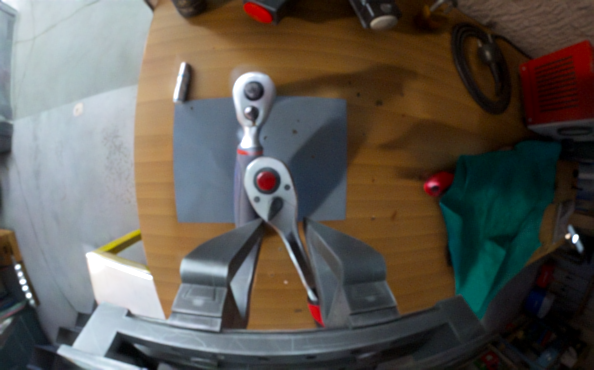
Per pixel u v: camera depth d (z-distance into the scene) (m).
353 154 0.194
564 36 0.134
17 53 0.524
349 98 0.185
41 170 0.742
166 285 0.185
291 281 0.204
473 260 0.240
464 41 0.193
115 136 0.844
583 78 0.107
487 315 1.541
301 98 0.179
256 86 0.118
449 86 0.199
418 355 0.064
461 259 0.220
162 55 0.151
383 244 0.212
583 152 0.207
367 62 0.182
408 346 0.065
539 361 0.990
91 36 0.682
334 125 0.187
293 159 0.186
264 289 0.201
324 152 0.189
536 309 1.557
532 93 0.192
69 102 0.732
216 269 0.064
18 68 0.554
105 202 0.883
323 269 0.109
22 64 0.559
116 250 0.378
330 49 0.175
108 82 0.779
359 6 0.147
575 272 1.306
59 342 0.459
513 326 1.659
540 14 0.125
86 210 0.861
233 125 0.174
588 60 0.095
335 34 0.173
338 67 0.179
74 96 0.735
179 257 0.184
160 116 0.162
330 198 0.196
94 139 0.817
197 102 0.166
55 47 0.619
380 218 0.207
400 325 0.055
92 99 0.773
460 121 0.207
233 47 0.162
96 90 0.769
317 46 0.173
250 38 0.163
